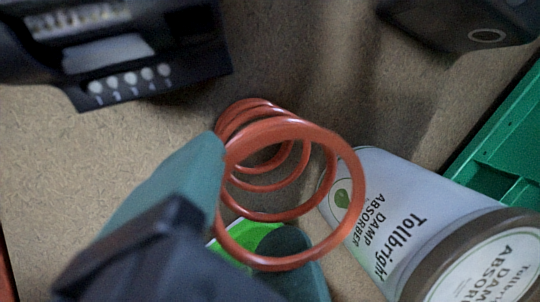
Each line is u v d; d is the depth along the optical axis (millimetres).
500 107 243
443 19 160
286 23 177
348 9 184
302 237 117
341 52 195
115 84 92
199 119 189
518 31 145
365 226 164
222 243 95
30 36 77
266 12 171
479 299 136
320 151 227
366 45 198
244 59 180
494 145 248
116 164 187
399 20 183
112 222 63
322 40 188
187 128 189
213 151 74
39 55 80
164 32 73
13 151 167
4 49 64
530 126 235
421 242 127
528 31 145
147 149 188
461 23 157
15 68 68
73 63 80
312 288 95
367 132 232
